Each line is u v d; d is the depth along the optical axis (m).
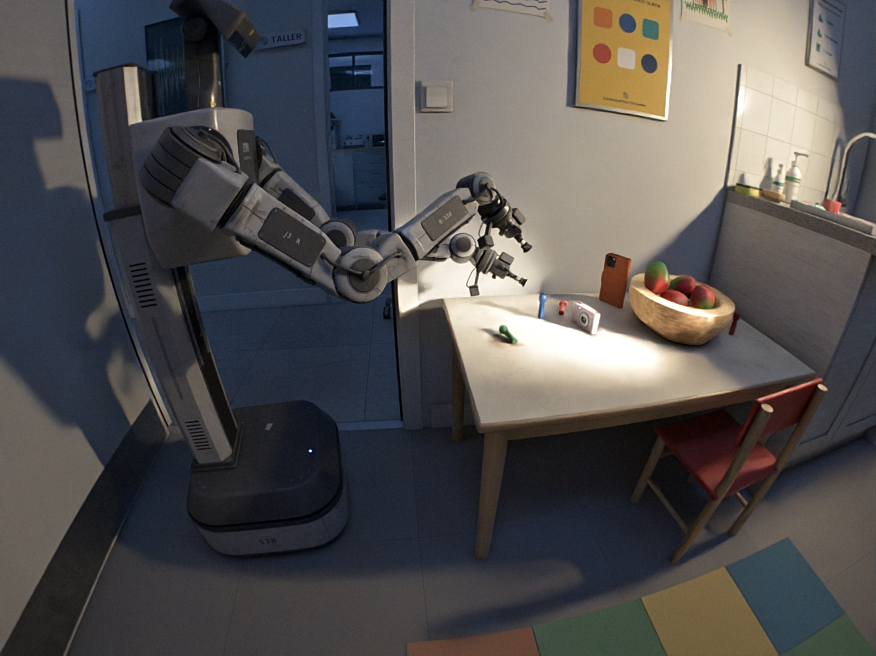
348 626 0.762
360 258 0.607
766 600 0.704
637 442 1.322
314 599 0.818
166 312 0.672
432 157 0.991
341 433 1.385
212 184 0.446
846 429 0.976
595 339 0.931
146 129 0.467
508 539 0.998
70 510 0.698
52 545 0.603
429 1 0.787
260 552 0.863
